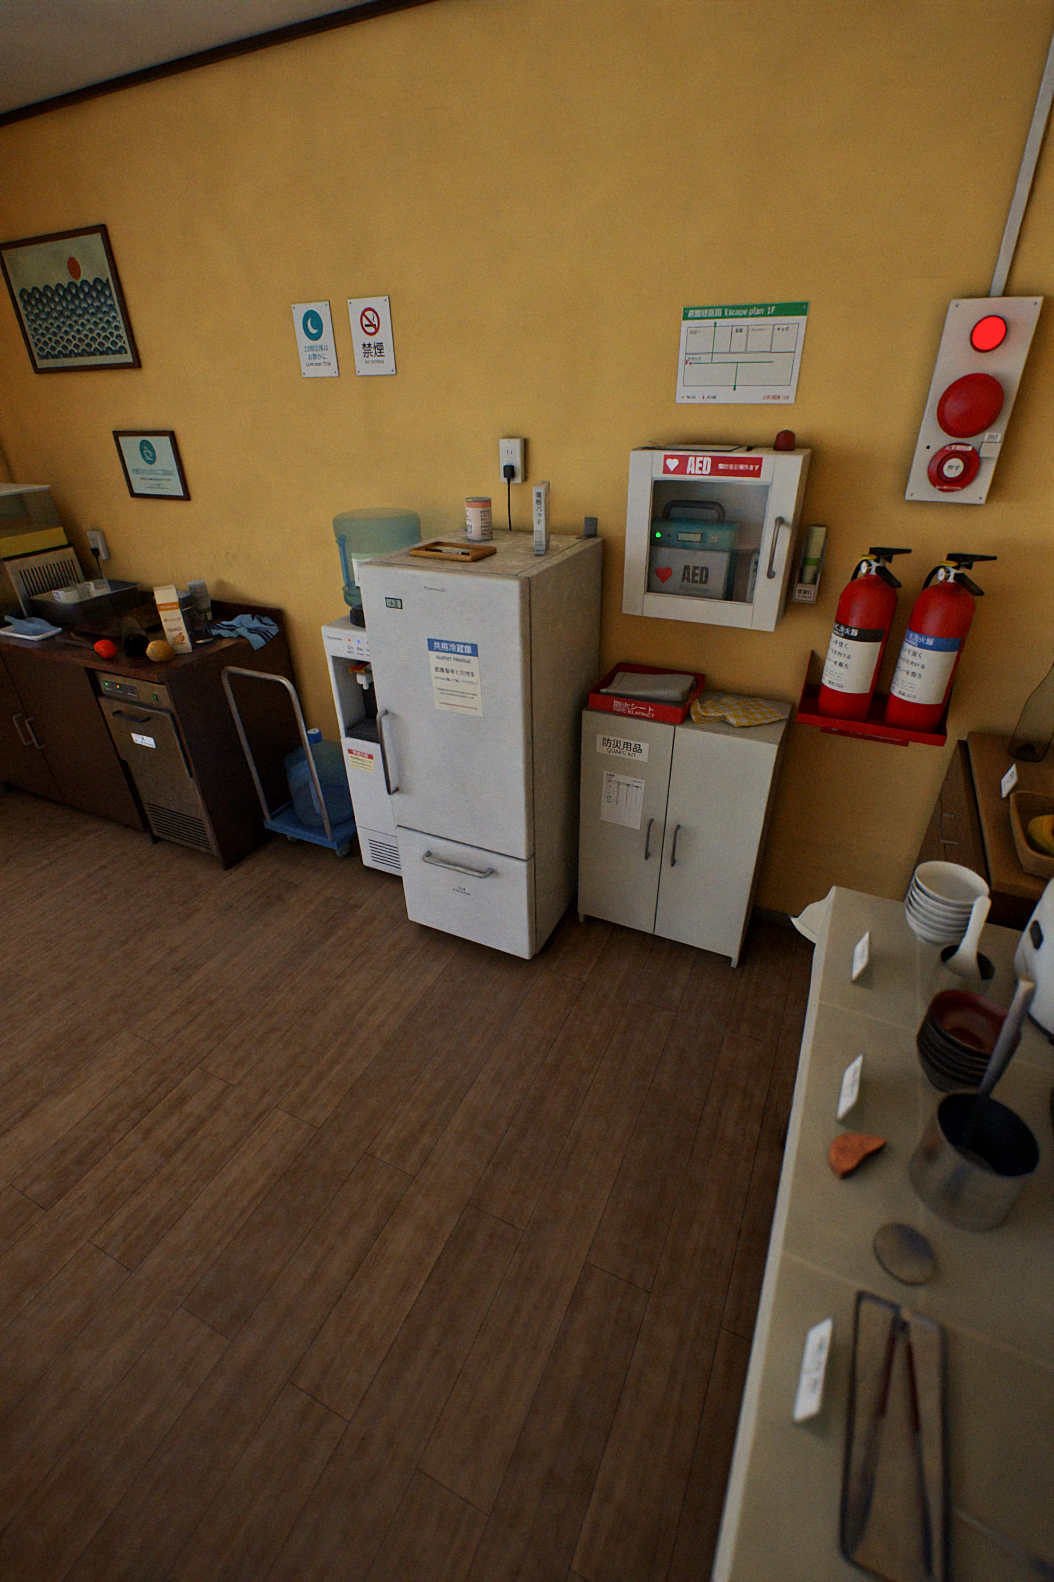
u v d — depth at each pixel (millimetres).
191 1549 1103
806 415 1657
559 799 2124
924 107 1319
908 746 1928
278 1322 1389
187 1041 2002
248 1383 1300
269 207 1967
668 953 2290
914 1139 908
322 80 1747
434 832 2099
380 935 2383
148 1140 1735
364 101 1731
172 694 2318
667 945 2322
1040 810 1445
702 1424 1240
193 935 2393
